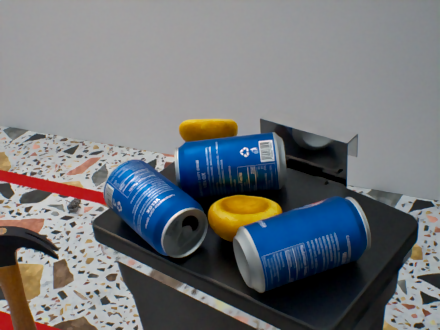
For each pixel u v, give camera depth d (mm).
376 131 1265
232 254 724
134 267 782
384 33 1166
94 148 1551
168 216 697
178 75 1385
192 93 1393
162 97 1430
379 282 692
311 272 660
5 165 1522
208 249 735
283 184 810
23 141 1605
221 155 769
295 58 1258
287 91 1300
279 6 1220
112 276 1186
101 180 1439
